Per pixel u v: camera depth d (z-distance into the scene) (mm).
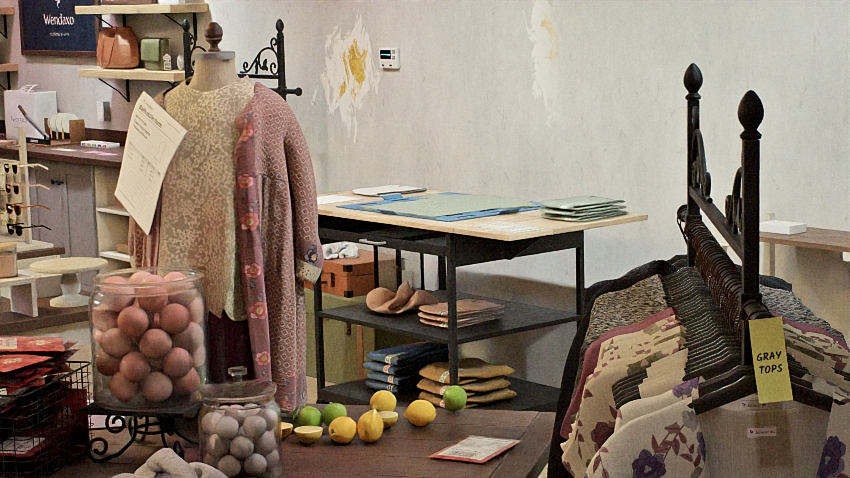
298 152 4093
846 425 2647
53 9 10554
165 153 4049
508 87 7498
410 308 6965
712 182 6663
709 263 3467
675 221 6835
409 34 7978
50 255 7378
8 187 7389
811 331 3265
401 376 6986
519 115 7464
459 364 6873
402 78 8055
